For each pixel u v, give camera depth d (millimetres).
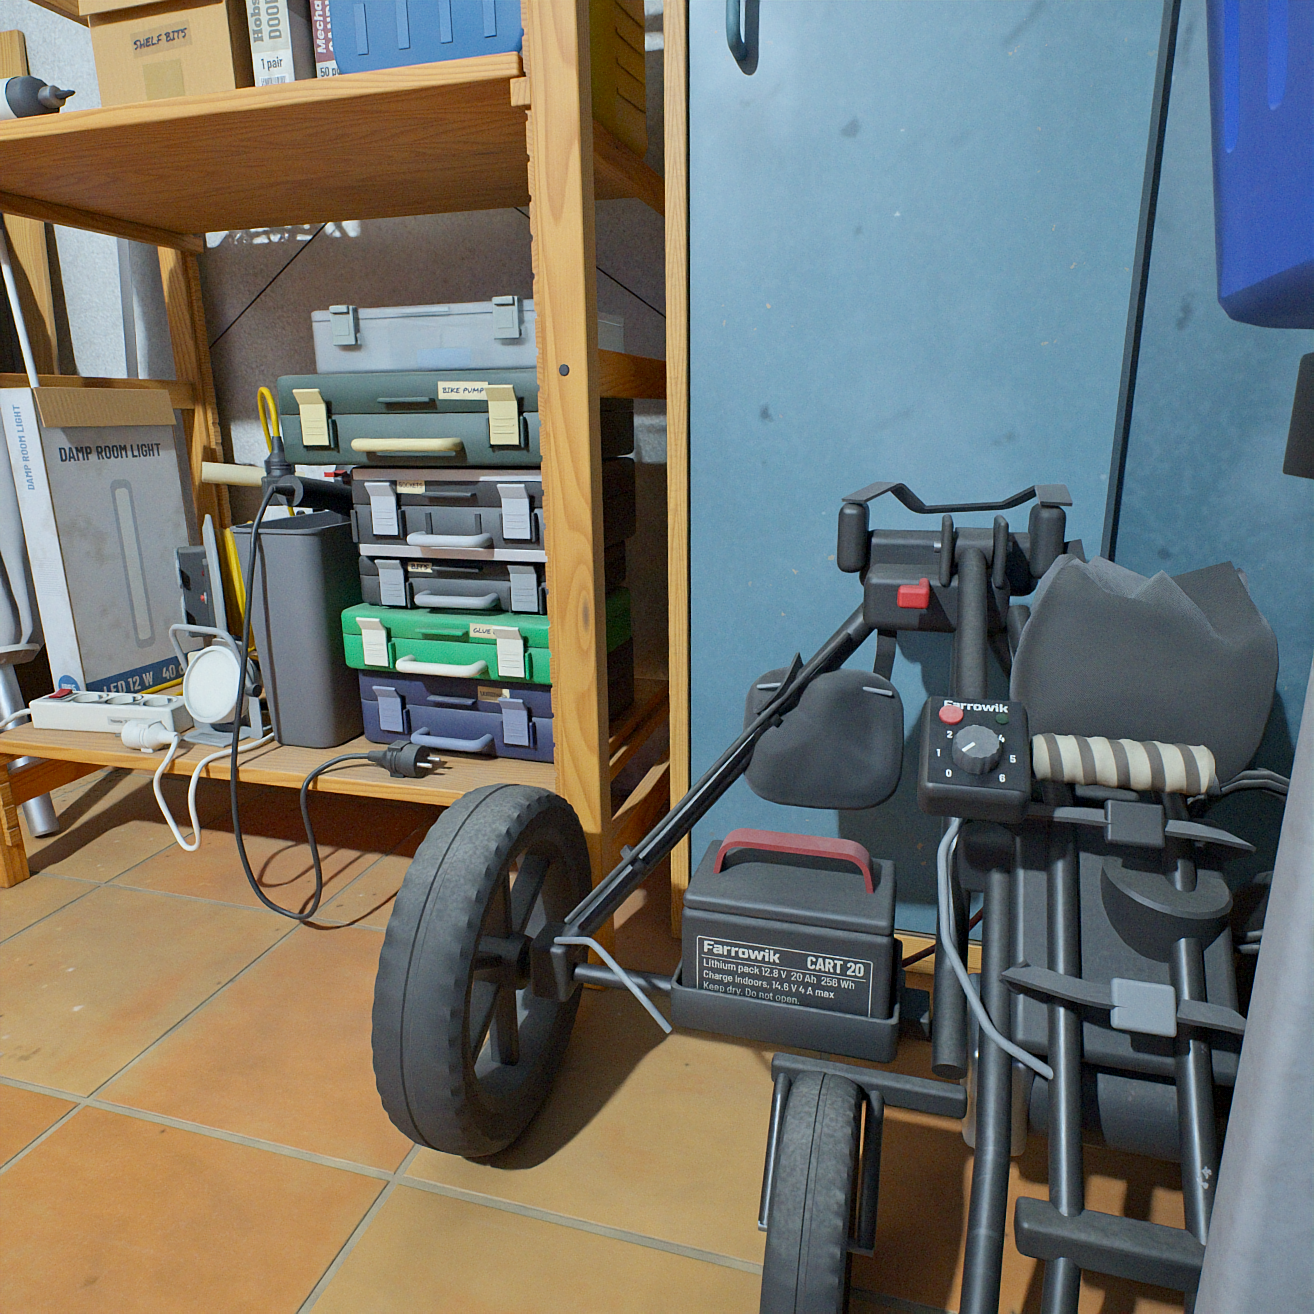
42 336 1543
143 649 1317
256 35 882
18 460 1167
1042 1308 512
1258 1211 331
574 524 853
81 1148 778
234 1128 798
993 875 647
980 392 842
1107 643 634
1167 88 760
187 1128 801
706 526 947
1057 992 542
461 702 1039
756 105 834
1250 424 803
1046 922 611
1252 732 608
